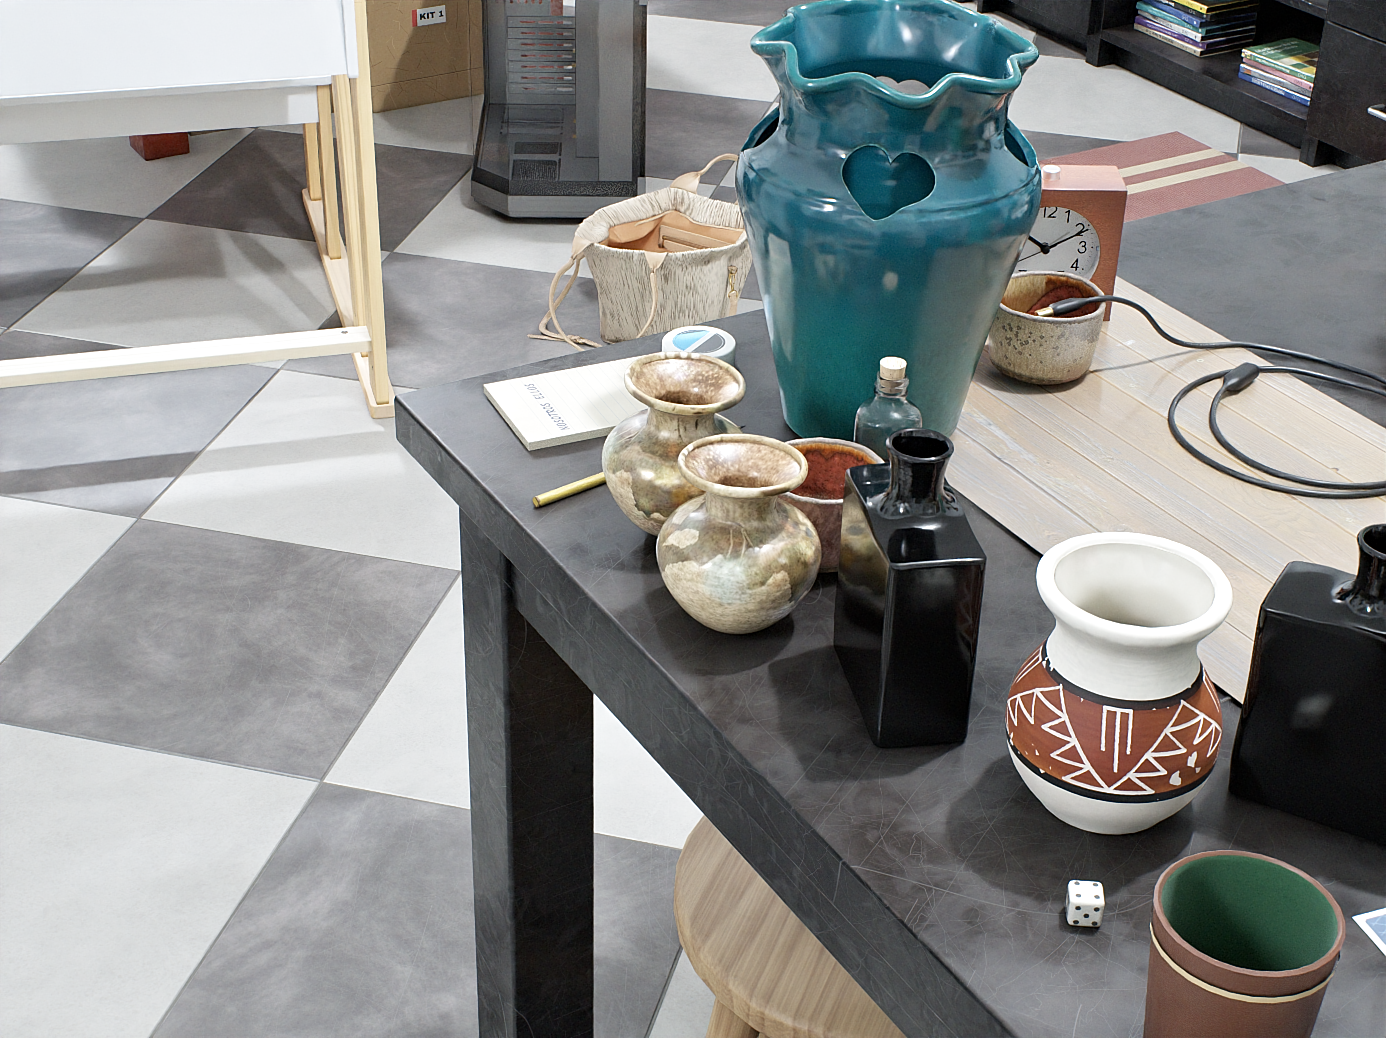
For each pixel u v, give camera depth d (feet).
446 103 13.142
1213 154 12.654
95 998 6.478
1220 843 3.391
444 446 4.440
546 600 4.461
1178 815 3.449
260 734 7.620
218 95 10.400
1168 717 3.258
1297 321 5.044
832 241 4.060
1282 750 3.405
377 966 6.620
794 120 4.121
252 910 6.827
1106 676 3.251
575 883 5.156
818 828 3.400
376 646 8.107
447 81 13.127
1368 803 3.371
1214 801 3.482
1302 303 5.131
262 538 8.761
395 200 11.820
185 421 9.591
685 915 4.628
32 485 9.077
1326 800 3.406
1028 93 13.531
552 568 4.078
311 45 8.641
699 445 3.804
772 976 4.466
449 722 7.705
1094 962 3.150
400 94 12.997
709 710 3.663
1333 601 3.303
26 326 10.369
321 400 9.792
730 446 3.831
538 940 5.182
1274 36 13.790
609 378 4.673
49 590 8.387
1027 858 3.348
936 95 3.927
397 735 7.632
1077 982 3.113
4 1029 6.362
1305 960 2.887
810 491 4.170
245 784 7.374
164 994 6.498
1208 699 3.319
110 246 11.207
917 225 4.020
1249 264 5.320
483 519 4.334
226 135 12.594
